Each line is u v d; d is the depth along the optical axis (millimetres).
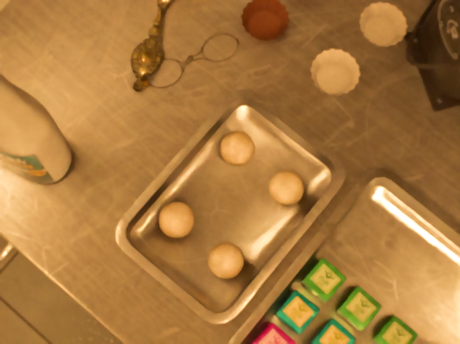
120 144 773
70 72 790
